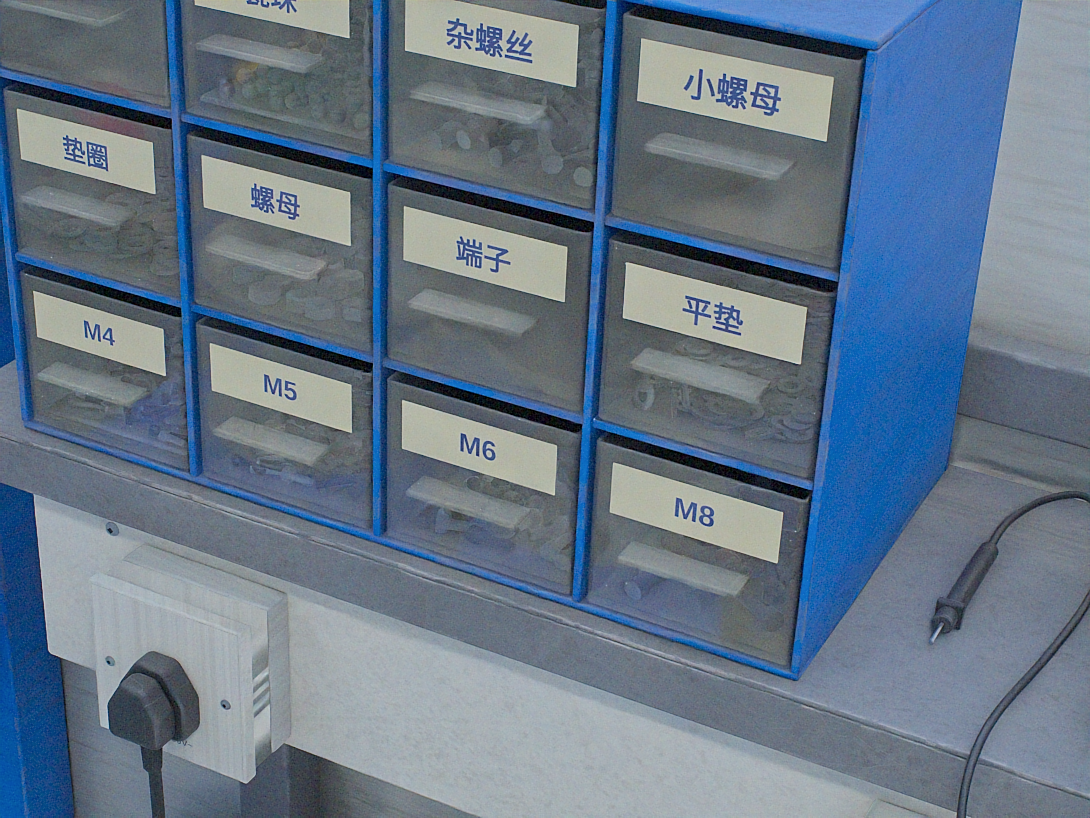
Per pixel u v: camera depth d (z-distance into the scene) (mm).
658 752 863
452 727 915
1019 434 1005
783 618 826
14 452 962
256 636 913
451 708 911
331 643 929
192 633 911
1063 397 942
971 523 924
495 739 906
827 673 817
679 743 855
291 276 886
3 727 1413
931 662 827
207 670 916
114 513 947
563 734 885
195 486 924
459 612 870
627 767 875
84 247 907
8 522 1335
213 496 917
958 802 762
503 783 915
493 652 870
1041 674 823
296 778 1310
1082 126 924
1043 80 923
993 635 846
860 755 800
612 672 843
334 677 938
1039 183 945
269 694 939
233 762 935
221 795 1415
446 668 901
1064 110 925
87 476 945
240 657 902
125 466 937
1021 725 792
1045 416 950
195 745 943
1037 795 768
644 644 830
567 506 893
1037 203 950
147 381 975
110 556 976
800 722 807
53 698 1435
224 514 912
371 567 883
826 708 798
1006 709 801
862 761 801
